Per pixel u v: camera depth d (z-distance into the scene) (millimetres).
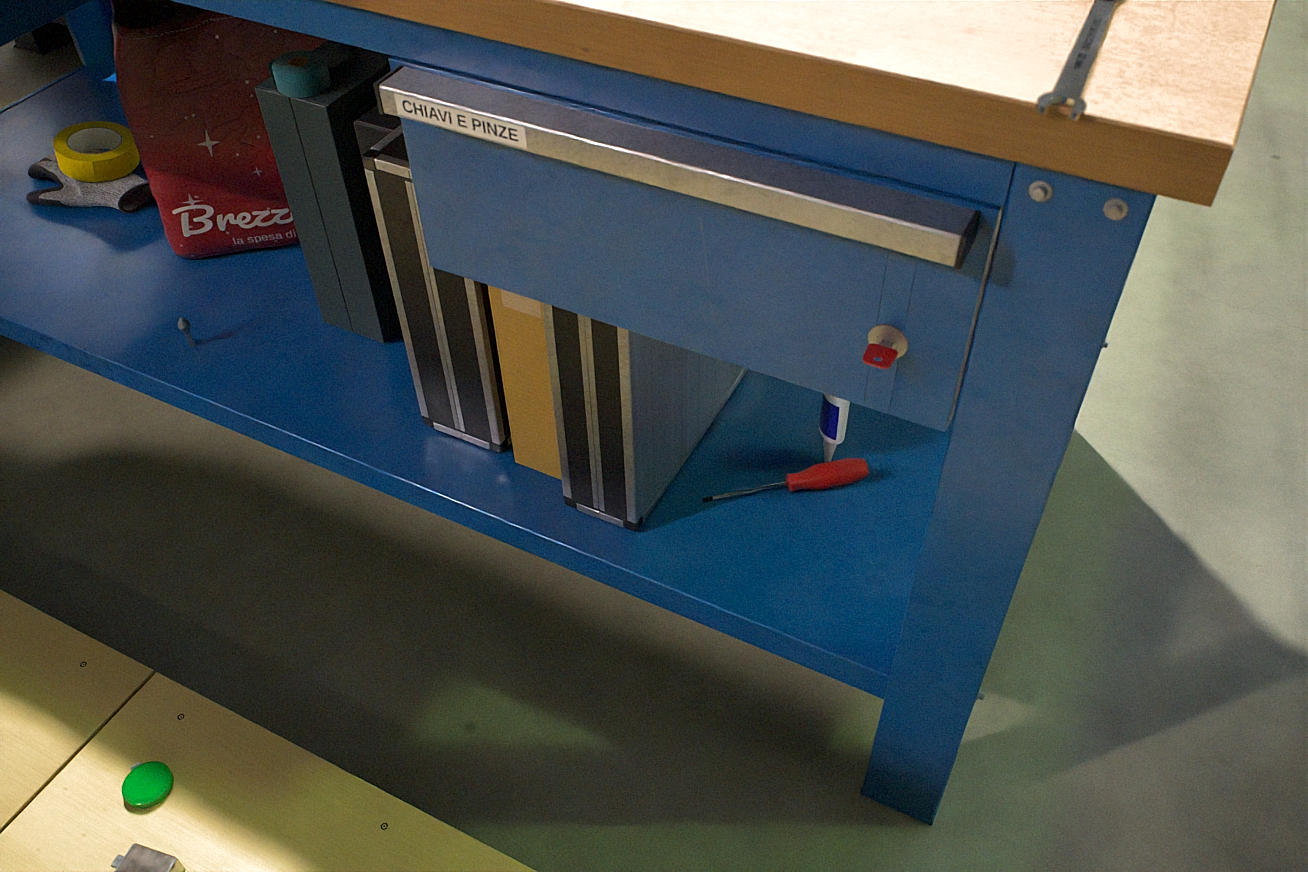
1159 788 1283
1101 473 1634
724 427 1392
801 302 843
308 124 1289
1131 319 1885
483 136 837
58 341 1533
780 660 1412
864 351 845
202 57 1464
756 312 871
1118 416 1719
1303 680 1382
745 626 1195
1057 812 1264
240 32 1457
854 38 708
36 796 1160
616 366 1094
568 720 1355
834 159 750
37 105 2003
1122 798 1275
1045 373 781
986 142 676
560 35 771
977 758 1312
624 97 798
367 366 1483
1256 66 677
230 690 1391
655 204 847
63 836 1122
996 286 753
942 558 956
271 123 1319
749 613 1190
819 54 693
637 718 1356
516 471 1343
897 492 1311
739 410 1413
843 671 1164
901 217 718
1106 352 1826
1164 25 715
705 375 1310
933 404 848
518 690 1386
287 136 1320
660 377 1175
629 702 1372
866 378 862
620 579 1251
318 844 1113
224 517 1595
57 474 1660
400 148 1131
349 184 1337
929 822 1251
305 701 1378
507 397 1273
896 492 1311
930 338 808
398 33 858
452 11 802
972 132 676
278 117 1306
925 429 1385
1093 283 718
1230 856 1225
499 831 1256
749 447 1367
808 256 811
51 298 1598
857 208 726
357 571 1522
